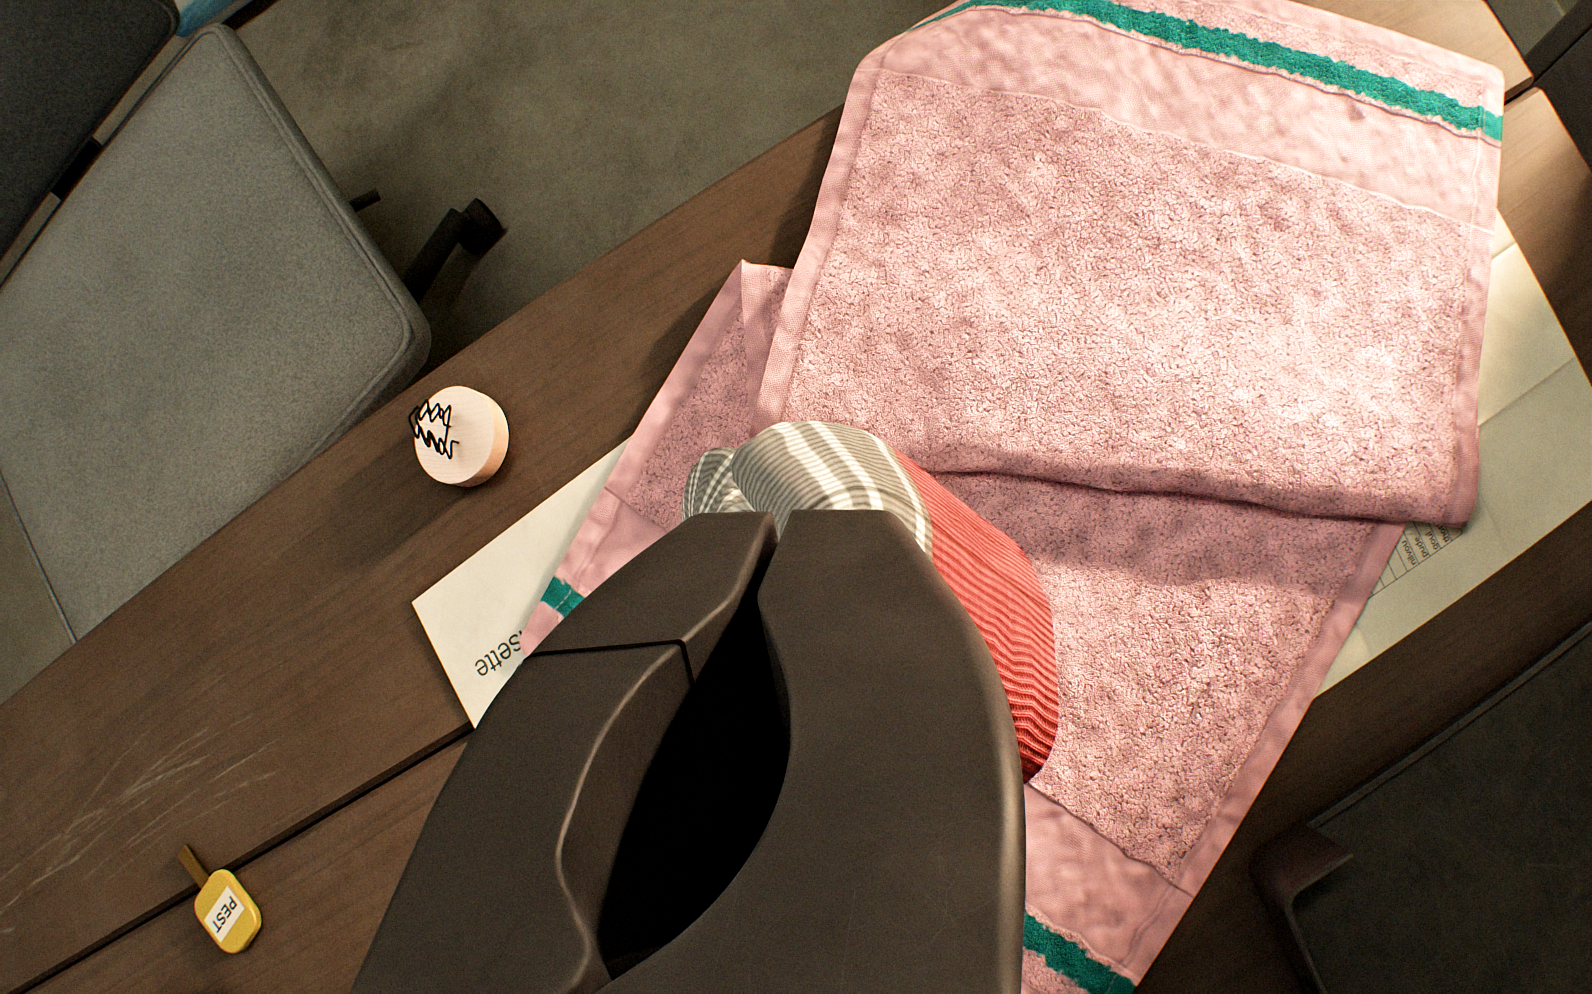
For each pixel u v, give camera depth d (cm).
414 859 10.0
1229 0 39.8
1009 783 9.8
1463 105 37.8
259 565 46.4
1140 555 39.0
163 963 46.0
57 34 74.2
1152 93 40.3
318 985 44.2
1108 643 39.0
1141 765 38.4
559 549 43.5
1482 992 34.9
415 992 8.8
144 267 83.1
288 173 81.6
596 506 42.9
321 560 45.7
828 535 14.4
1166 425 37.8
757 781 14.8
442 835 10.2
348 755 44.8
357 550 45.4
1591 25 49.4
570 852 10.2
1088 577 39.3
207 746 46.2
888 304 40.1
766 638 13.1
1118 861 38.3
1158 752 38.3
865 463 20.4
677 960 8.8
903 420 39.8
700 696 13.0
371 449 45.7
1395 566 37.5
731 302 42.7
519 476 44.2
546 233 126.4
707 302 43.3
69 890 47.4
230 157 82.3
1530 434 36.7
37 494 84.1
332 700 45.1
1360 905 36.3
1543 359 36.8
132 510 81.9
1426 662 37.0
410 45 132.7
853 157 42.2
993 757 10.1
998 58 41.4
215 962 45.4
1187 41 40.2
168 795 46.5
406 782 44.1
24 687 49.0
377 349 78.7
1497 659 36.4
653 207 124.1
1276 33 39.5
